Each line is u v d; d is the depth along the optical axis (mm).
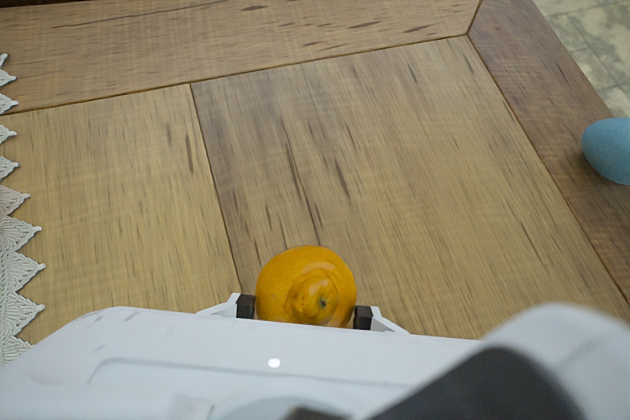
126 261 240
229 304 183
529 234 291
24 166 254
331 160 291
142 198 257
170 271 242
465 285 267
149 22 318
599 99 360
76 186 254
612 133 288
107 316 140
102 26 309
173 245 248
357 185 286
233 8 338
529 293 272
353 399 96
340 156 294
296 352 130
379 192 286
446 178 300
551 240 292
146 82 294
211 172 276
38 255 234
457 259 274
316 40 337
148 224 251
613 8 1685
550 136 333
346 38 343
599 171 309
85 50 297
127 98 286
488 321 259
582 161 327
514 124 333
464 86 342
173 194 262
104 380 108
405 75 337
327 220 271
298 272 190
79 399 85
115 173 262
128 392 88
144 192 259
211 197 265
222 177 273
